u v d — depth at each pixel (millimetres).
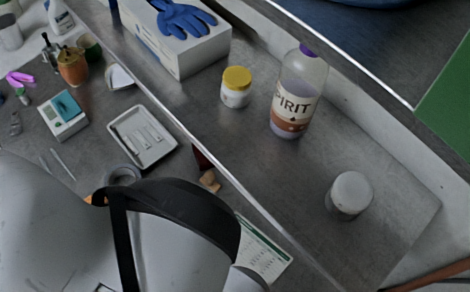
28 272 188
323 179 571
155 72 658
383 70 234
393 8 268
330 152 597
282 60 689
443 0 291
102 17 731
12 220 188
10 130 1082
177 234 248
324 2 266
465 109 181
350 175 508
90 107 1161
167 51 610
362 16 262
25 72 1225
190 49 601
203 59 648
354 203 489
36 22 1440
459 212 545
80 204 234
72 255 213
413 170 583
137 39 700
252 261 946
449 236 596
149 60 672
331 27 251
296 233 523
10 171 219
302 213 540
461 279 618
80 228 223
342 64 246
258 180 563
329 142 607
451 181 525
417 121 222
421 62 242
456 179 514
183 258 242
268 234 991
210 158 585
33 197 203
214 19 641
